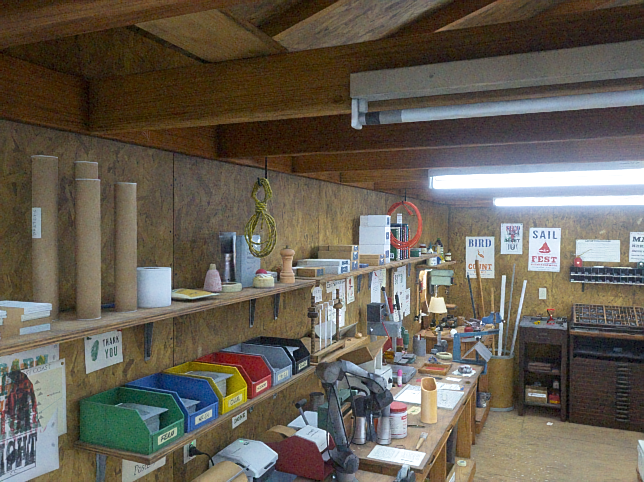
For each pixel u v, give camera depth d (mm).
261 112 1269
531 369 5467
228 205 2181
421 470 2193
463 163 2278
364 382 2172
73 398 1502
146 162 1750
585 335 5225
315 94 1213
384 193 4064
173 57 1866
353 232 3478
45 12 697
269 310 2497
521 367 5463
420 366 3809
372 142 1799
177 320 1902
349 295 3424
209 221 2065
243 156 1998
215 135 2026
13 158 1328
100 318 1336
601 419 5185
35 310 1167
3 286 1309
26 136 1359
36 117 1340
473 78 1026
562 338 5307
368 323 3541
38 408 1400
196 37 1147
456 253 6293
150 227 1771
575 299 5804
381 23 2292
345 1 1896
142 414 1502
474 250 6209
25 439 1366
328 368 2060
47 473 1429
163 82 1380
